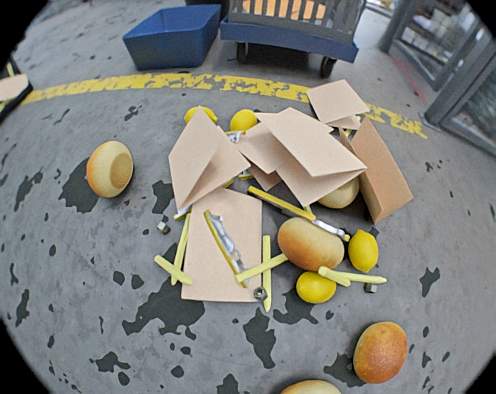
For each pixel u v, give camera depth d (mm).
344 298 307
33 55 806
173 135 433
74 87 525
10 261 244
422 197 422
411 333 275
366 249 297
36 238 284
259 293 296
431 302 303
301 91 549
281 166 337
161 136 429
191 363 242
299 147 284
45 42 937
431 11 1739
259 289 291
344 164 281
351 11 364
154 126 442
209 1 620
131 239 320
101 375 201
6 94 422
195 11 622
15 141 396
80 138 414
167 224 341
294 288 312
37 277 250
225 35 461
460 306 295
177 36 458
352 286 318
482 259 352
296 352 263
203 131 305
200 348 255
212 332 269
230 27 439
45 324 213
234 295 278
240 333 273
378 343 225
